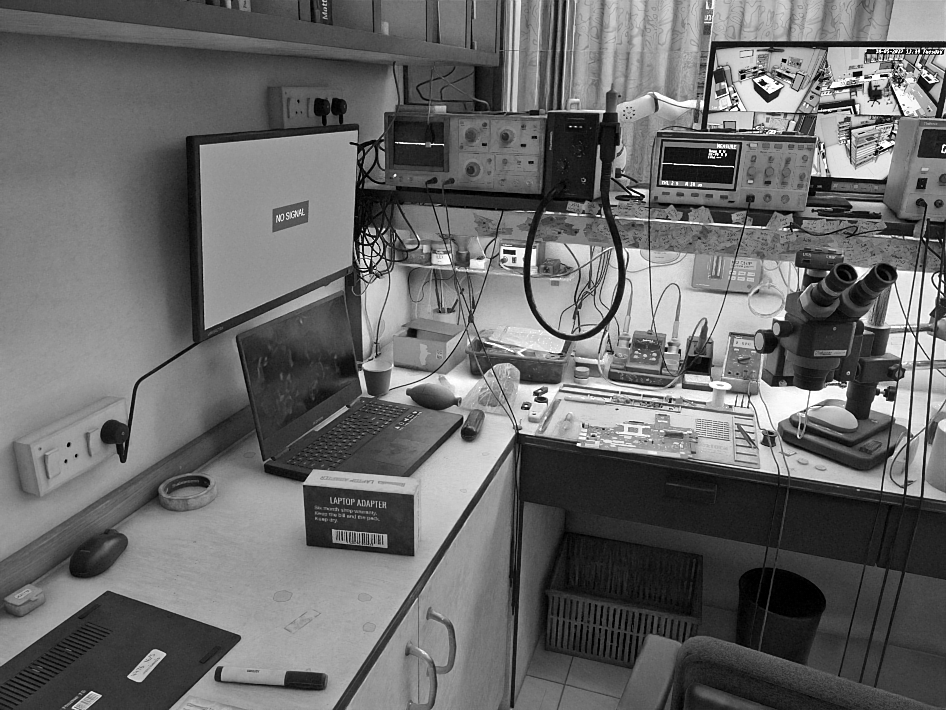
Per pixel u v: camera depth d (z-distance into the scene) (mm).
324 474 1178
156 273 1275
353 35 1207
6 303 1011
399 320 2184
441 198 1777
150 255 1256
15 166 998
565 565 2285
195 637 981
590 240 1700
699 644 648
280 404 1435
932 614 2041
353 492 1140
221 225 1287
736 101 1747
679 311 1936
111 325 1193
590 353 1890
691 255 1947
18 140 997
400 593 1079
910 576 2028
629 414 1688
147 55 1194
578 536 2239
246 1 1051
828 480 1422
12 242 1008
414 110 1754
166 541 1190
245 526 1235
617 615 1959
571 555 2268
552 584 2031
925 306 1810
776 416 1701
